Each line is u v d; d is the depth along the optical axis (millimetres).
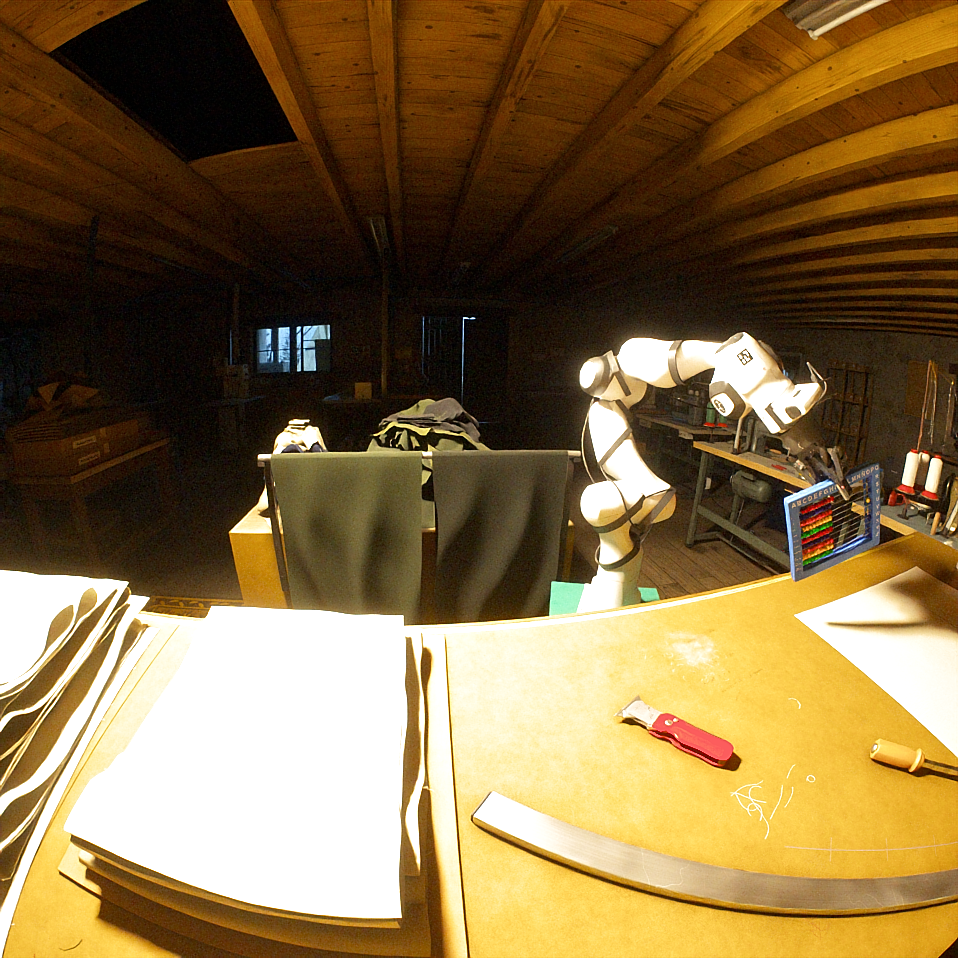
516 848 297
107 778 222
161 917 136
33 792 180
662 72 1050
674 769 374
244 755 333
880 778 234
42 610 352
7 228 1376
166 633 582
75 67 564
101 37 1866
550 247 4435
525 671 586
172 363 6865
